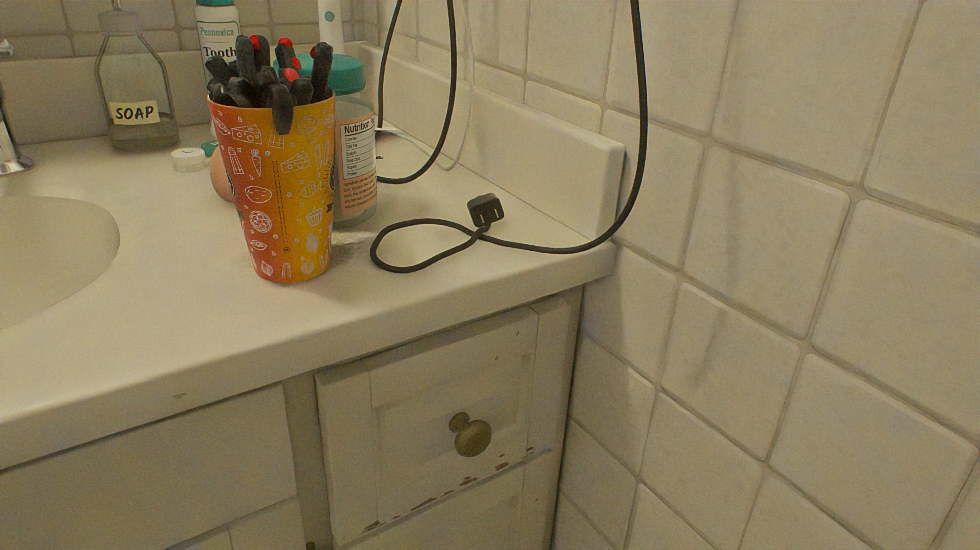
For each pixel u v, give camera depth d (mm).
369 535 559
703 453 525
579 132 532
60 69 687
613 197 527
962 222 330
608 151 504
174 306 431
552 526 761
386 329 448
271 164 409
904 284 362
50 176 621
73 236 602
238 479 452
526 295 513
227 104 398
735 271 456
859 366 395
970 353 342
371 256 496
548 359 588
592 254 537
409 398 522
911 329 364
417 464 561
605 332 593
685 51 447
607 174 513
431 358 506
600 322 596
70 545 402
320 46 383
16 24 668
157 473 414
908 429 379
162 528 434
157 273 468
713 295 477
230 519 463
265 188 418
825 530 444
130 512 416
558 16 546
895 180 353
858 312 388
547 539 762
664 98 472
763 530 490
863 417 401
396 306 447
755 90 410
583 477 681
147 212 559
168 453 413
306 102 400
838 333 402
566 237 552
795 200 405
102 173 634
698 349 502
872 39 346
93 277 611
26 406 341
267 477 466
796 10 376
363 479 520
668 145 480
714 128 442
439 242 533
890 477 395
